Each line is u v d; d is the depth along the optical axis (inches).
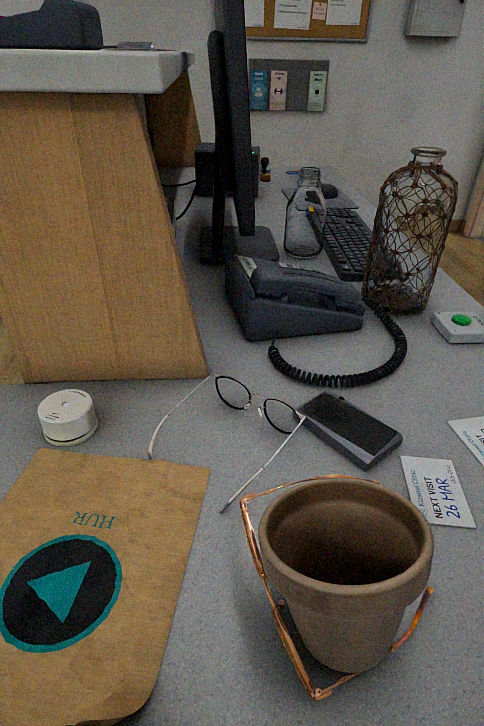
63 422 18.56
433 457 19.17
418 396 22.59
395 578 9.83
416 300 28.59
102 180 17.48
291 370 23.26
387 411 21.59
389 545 12.78
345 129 115.73
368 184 124.27
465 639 13.20
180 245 39.52
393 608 9.91
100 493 17.25
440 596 14.24
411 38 105.24
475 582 14.64
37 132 16.37
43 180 17.33
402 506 12.42
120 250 19.17
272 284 25.03
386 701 11.90
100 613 13.58
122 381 23.18
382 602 9.75
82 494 17.20
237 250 37.48
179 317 21.29
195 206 49.53
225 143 28.03
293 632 13.28
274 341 25.69
